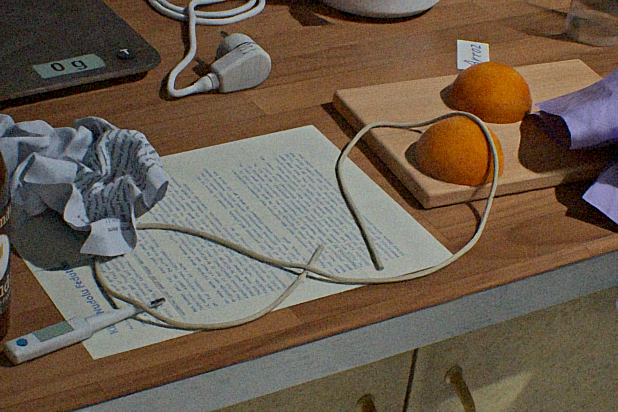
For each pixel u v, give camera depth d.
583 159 1.253
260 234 1.135
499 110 1.283
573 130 1.208
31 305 1.030
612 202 1.197
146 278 1.072
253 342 1.025
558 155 1.254
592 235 1.186
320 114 1.299
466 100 1.290
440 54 1.421
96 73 1.278
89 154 1.153
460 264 1.132
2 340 0.995
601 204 1.196
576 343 1.260
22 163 1.111
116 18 1.369
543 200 1.222
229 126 1.264
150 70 1.331
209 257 1.102
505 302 1.134
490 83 1.286
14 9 1.363
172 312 1.042
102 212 1.118
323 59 1.385
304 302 1.070
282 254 1.116
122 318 1.023
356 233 1.150
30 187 1.069
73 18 1.360
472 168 1.193
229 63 1.299
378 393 1.151
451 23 1.481
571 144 1.211
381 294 1.088
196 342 1.018
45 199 1.076
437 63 1.405
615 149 1.274
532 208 1.210
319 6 1.479
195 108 1.283
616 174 1.210
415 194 1.198
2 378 0.963
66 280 1.058
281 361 1.032
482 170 1.196
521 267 1.137
